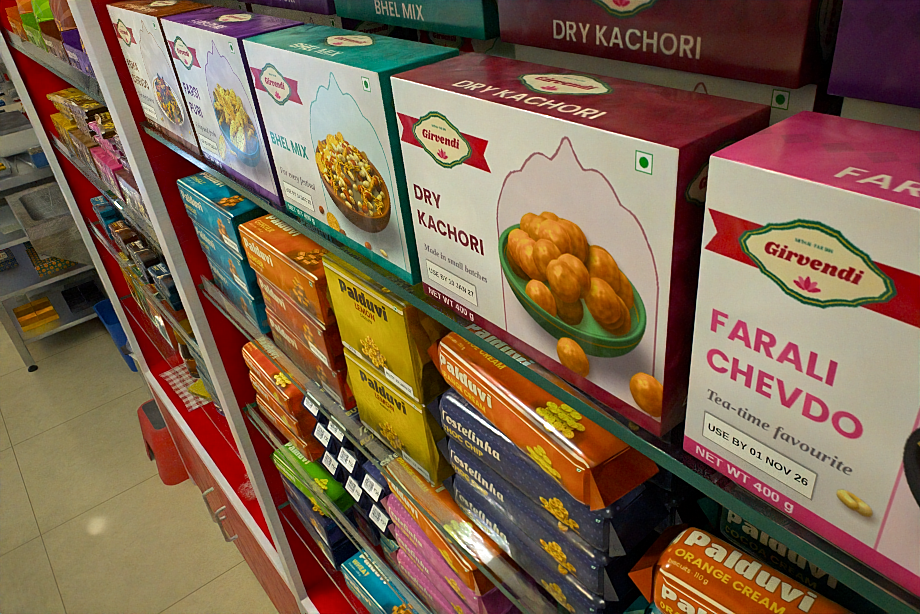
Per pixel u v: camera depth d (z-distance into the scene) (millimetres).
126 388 3057
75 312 3348
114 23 844
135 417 2877
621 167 286
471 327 549
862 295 226
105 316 3194
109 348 3348
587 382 367
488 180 364
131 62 856
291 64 495
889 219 210
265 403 1135
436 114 377
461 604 742
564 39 396
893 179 219
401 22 515
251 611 2046
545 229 342
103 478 2590
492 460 528
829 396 252
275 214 638
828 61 308
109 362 3245
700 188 278
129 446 2727
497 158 350
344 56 454
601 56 380
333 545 1161
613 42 369
